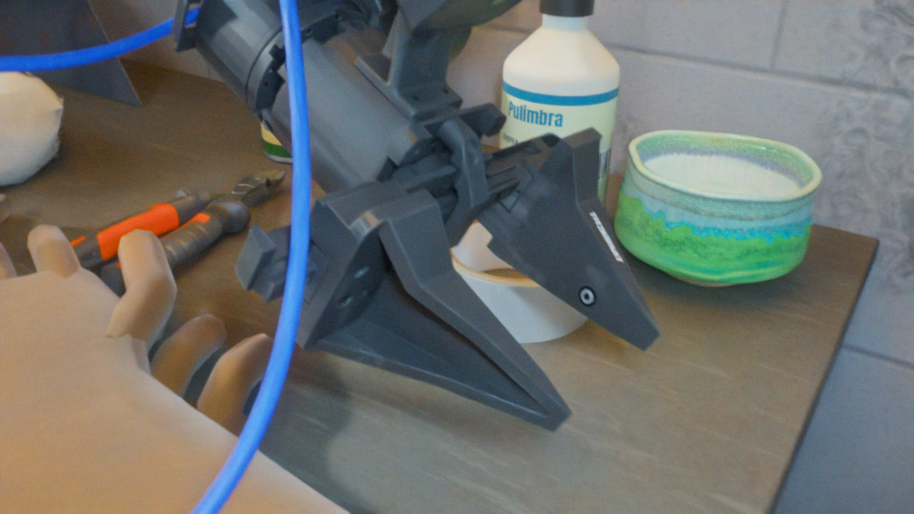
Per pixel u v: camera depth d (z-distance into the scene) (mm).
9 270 412
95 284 405
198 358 392
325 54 279
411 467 357
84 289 398
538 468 358
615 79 497
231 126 754
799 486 699
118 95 813
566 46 486
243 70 291
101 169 655
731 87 598
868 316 608
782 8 558
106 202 598
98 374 325
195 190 569
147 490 251
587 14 485
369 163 269
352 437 374
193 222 522
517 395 249
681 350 443
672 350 443
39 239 440
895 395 620
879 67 539
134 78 890
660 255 479
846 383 639
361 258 231
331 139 275
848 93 556
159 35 298
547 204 310
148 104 808
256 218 579
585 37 491
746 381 419
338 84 275
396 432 378
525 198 317
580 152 301
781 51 569
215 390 362
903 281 584
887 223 575
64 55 262
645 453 369
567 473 356
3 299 383
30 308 375
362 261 233
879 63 538
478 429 381
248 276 227
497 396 249
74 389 313
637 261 534
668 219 468
